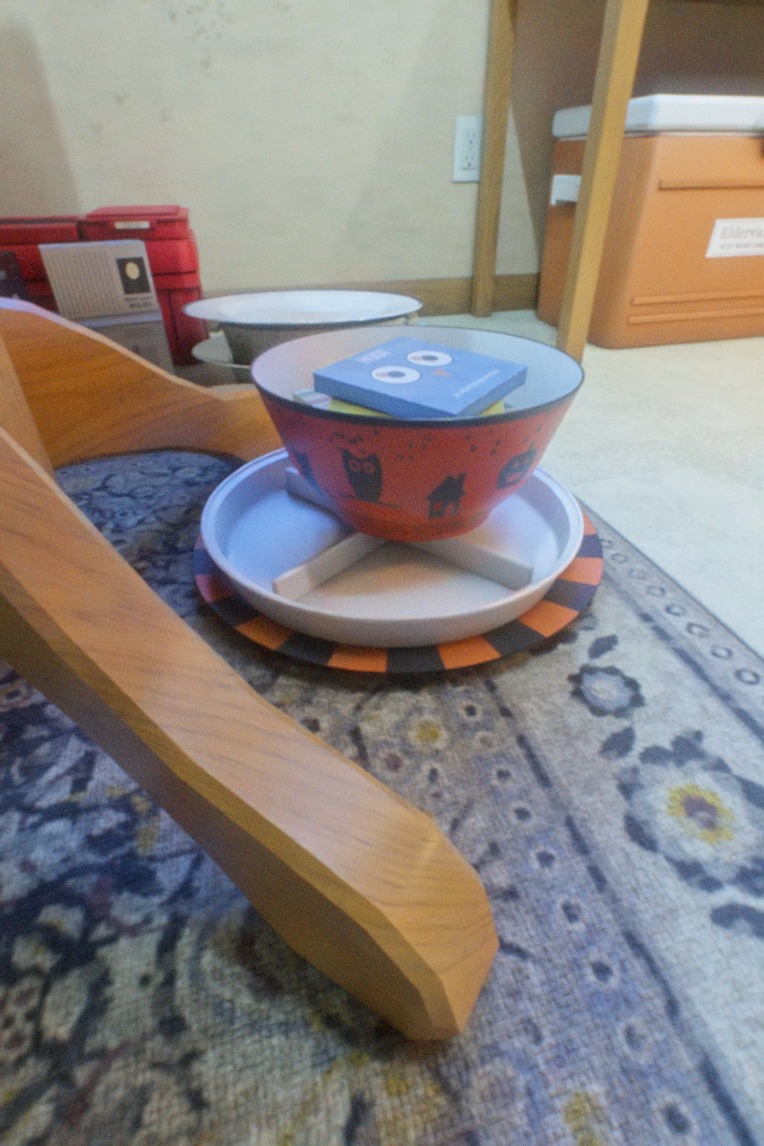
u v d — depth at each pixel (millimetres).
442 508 420
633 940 270
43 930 275
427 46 1115
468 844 308
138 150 1084
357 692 397
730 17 1226
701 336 1174
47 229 896
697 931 273
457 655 401
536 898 286
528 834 313
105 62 1006
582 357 1054
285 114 1114
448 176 1249
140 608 252
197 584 466
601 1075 230
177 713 234
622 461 719
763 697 392
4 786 339
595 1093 226
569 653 428
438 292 1369
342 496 429
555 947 268
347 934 212
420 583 470
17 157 1044
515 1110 222
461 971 213
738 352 1123
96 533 261
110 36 990
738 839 310
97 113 1040
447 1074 231
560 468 703
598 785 337
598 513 613
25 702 391
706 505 626
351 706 387
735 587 506
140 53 1012
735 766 347
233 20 1021
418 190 1248
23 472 253
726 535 576
